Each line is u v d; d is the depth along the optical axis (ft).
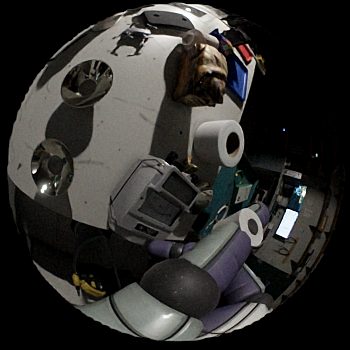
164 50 0.892
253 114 6.796
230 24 1.185
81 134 0.767
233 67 1.444
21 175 0.450
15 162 0.365
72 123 0.701
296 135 5.175
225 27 1.151
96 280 1.584
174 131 1.200
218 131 1.073
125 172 1.038
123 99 0.874
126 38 0.619
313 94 4.442
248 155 7.129
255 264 5.440
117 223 0.633
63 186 0.680
